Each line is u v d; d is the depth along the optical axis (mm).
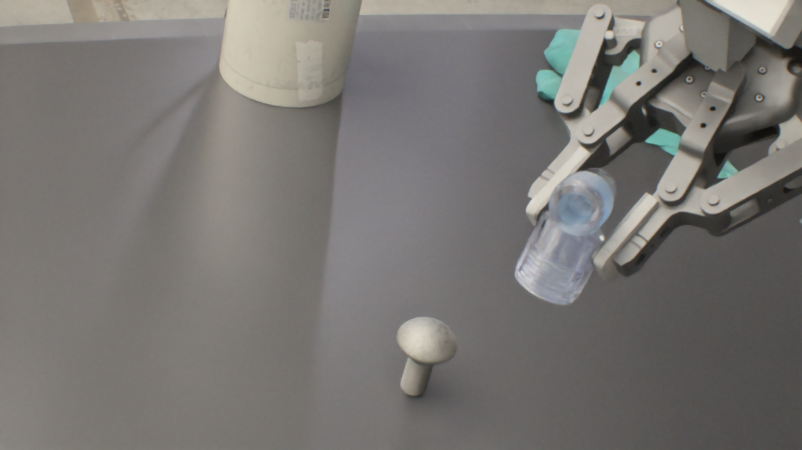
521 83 893
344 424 580
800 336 713
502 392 621
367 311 651
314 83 792
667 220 475
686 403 642
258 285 649
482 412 606
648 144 861
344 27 779
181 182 709
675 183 472
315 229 699
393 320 649
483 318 666
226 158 738
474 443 587
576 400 627
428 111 832
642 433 617
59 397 553
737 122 477
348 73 852
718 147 488
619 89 496
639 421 624
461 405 607
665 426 624
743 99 480
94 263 635
